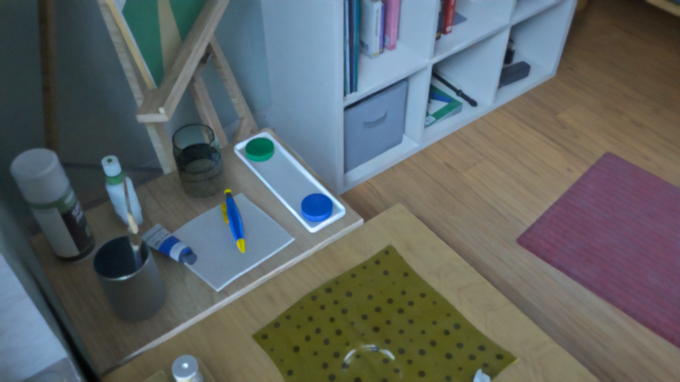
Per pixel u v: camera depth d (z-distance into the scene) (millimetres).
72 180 1959
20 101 1702
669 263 1907
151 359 878
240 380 856
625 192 2113
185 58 1268
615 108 2436
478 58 2340
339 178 2062
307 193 1108
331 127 1915
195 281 982
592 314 1793
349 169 2147
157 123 1311
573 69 2615
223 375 861
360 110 1991
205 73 2033
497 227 2020
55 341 723
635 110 2427
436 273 978
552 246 1955
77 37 1694
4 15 1545
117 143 1982
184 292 968
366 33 1952
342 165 2029
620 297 1823
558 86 2535
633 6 2962
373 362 873
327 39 1697
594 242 1965
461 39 2070
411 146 2246
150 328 924
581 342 1731
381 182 2163
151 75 1210
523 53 2632
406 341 895
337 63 1727
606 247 1951
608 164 2208
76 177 1962
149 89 1282
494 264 1918
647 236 1981
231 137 2258
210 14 1384
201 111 1497
